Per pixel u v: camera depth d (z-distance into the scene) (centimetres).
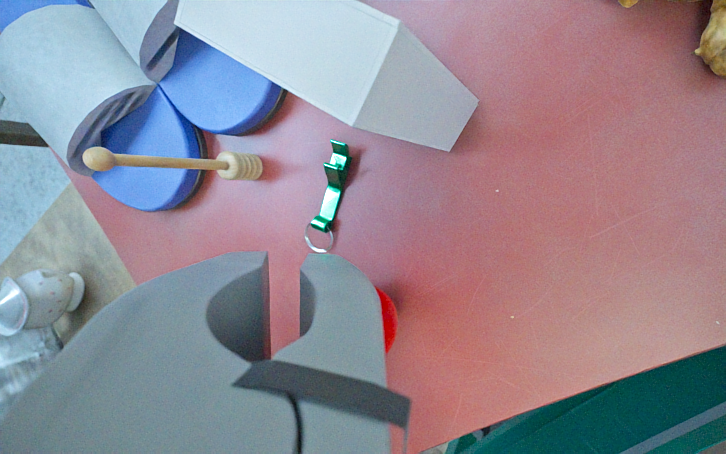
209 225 32.4
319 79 12.7
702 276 19.6
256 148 29.4
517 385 23.7
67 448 6.6
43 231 79.4
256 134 29.3
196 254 33.3
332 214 27.1
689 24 18.7
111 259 72.7
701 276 19.6
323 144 27.1
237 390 7.7
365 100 12.2
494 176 22.7
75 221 75.3
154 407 7.3
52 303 71.2
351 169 26.4
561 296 22.1
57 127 30.1
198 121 28.9
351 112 12.4
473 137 22.9
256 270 13.3
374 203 26.0
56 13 29.2
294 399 7.7
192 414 7.2
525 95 21.6
